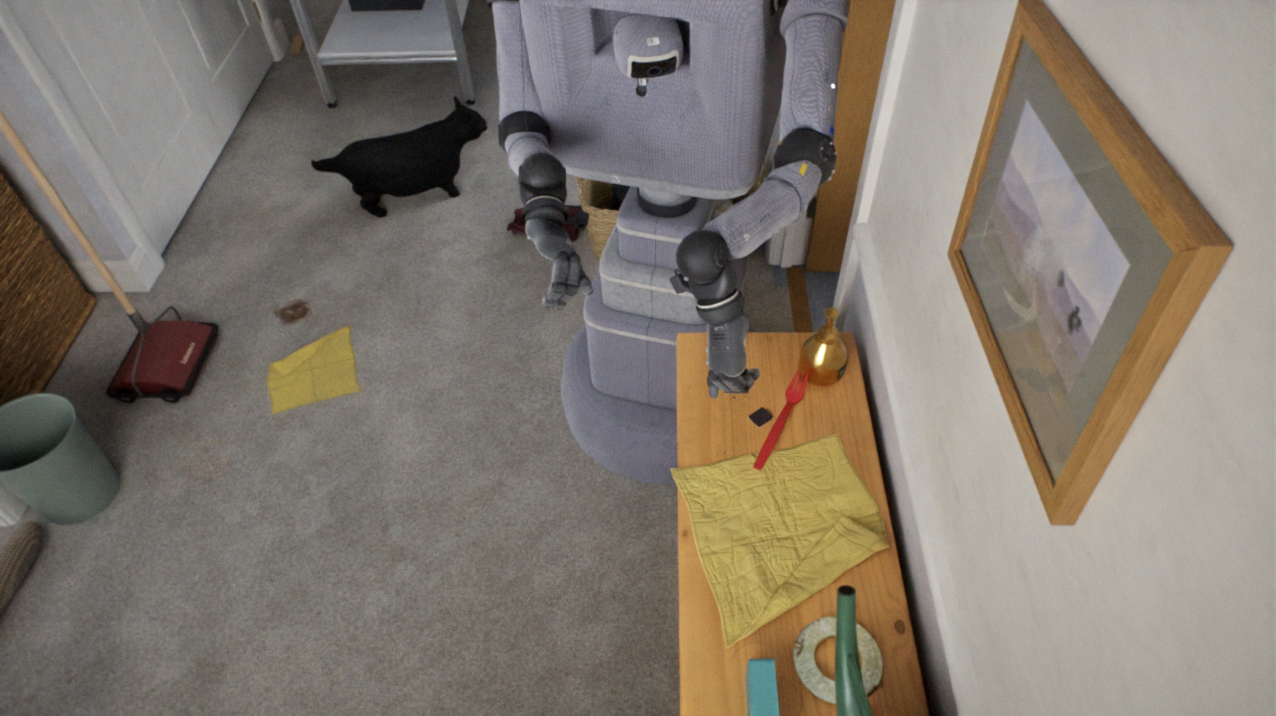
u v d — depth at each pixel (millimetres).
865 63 2136
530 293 2645
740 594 1119
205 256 2784
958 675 918
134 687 1860
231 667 1885
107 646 1922
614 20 1454
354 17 3351
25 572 2011
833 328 1290
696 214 1804
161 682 1866
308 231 2858
